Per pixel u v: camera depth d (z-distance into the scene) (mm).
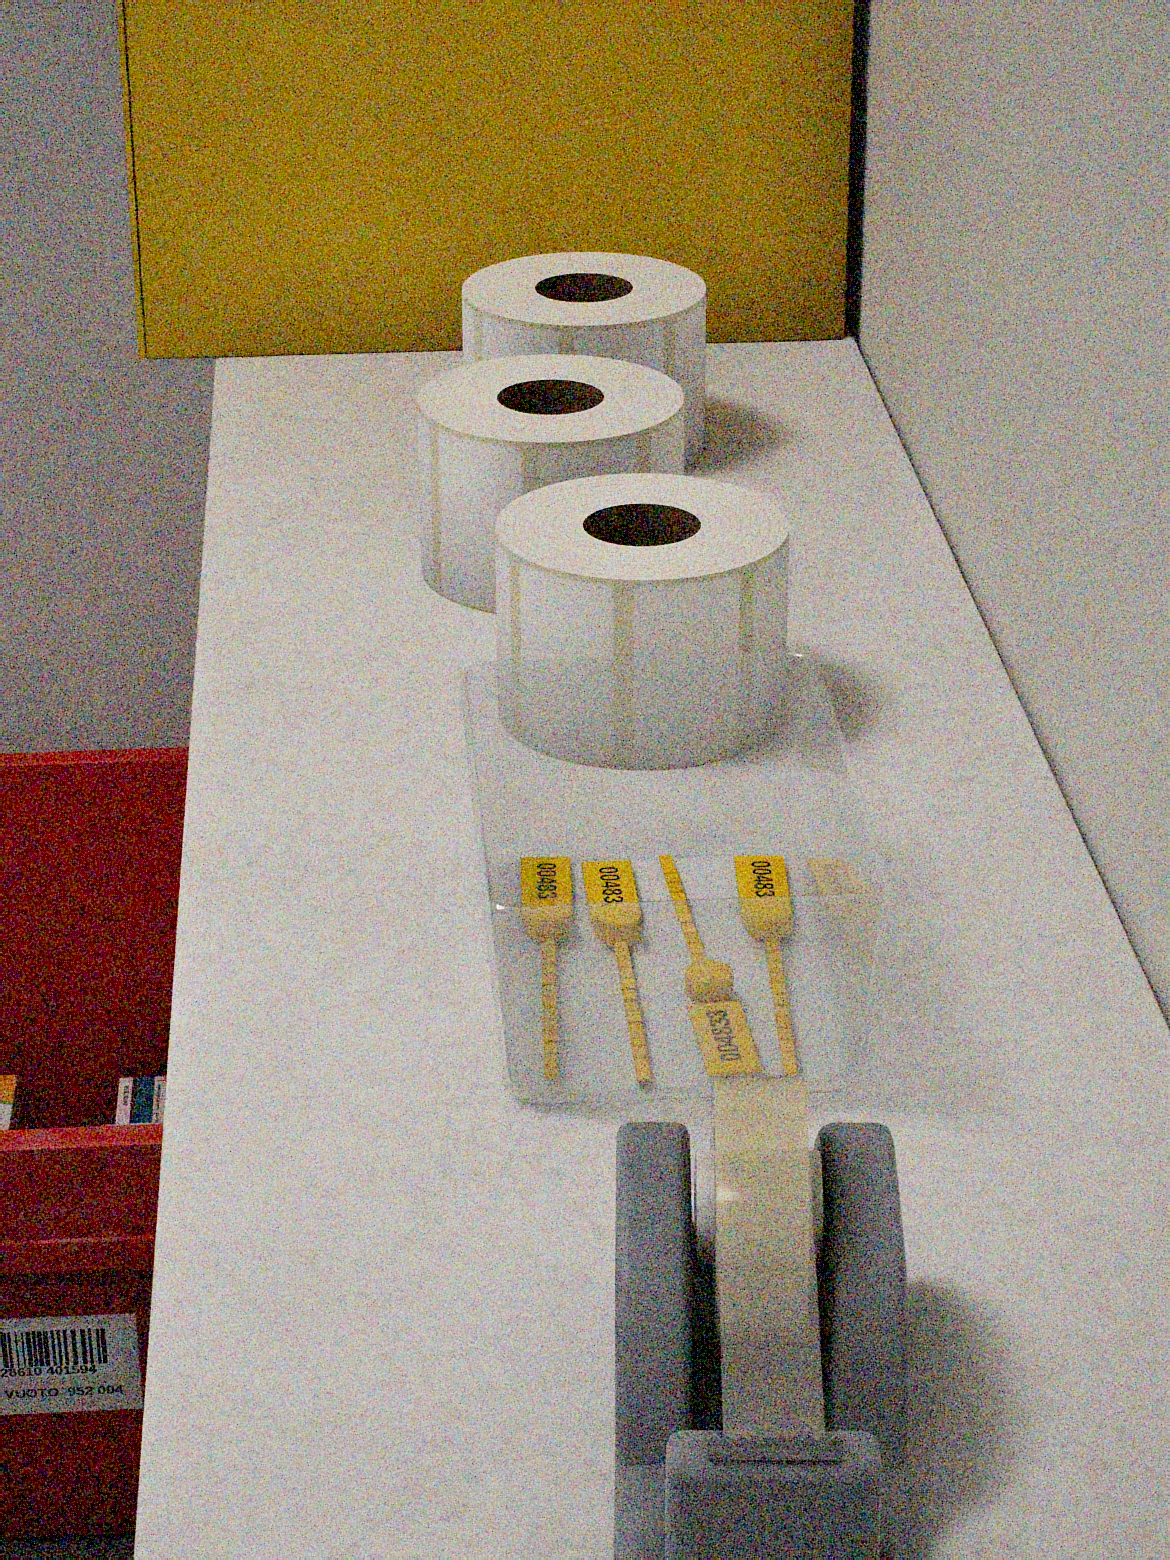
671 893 960
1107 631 968
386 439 1306
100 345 1807
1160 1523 714
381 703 1088
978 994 916
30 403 1818
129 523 1851
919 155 1252
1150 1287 792
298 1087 875
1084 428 988
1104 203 952
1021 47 1059
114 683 1891
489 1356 769
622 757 1041
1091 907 960
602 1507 720
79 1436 1569
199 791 1031
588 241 1384
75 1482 1583
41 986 1860
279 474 1273
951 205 1190
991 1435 741
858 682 1100
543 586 1028
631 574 1019
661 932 949
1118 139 932
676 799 1024
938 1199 826
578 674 1033
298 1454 737
